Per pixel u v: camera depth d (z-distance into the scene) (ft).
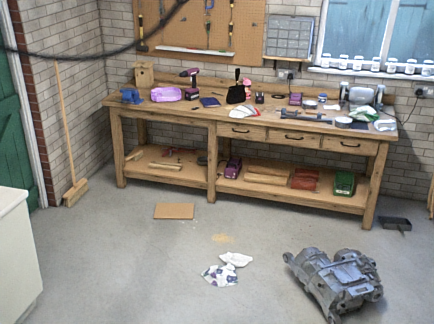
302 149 14.461
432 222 13.225
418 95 12.626
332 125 11.731
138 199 13.946
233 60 13.664
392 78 12.790
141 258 11.585
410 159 13.700
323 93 13.092
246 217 13.211
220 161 14.669
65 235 12.373
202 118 12.578
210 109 12.565
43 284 10.788
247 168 14.294
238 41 13.367
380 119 12.110
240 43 13.378
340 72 12.911
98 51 14.475
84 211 13.356
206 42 13.637
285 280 10.988
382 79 12.868
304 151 14.474
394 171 13.997
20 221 8.826
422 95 12.656
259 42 13.218
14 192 8.712
